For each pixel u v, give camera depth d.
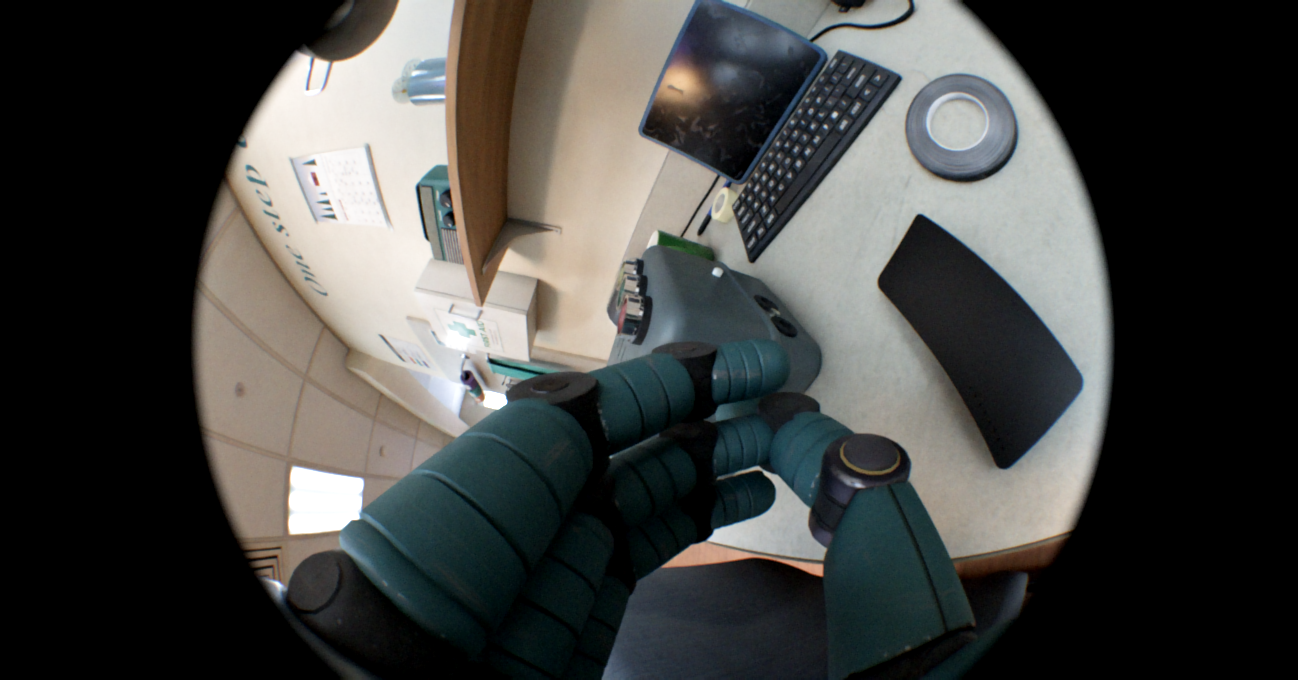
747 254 0.347
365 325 1.199
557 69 0.336
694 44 0.245
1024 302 0.051
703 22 0.214
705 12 0.200
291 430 0.819
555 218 0.651
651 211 0.603
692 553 1.581
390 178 0.473
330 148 0.312
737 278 0.286
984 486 0.065
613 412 0.085
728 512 0.128
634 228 0.671
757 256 0.334
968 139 0.075
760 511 0.132
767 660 0.109
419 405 2.683
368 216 0.559
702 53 0.253
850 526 0.059
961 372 0.086
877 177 0.166
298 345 0.932
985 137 0.059
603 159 0.513
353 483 1.532
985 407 0.069
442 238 0.517
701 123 0.338
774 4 0.192
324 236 0.577
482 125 0.323
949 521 0.077
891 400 0.145
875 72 0.132
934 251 0.106
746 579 0.277
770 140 0.322
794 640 0.130
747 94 0.282
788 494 0.210
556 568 0.059
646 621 0.192
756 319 0.208
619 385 0.090
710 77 0.279
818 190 0.240
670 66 0.281
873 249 0.175
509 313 0.781
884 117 0.146
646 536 0.111
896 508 0.053
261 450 0.479
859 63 0.144
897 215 0.151
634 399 0.090
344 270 0.765
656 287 0.217
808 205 0.254
